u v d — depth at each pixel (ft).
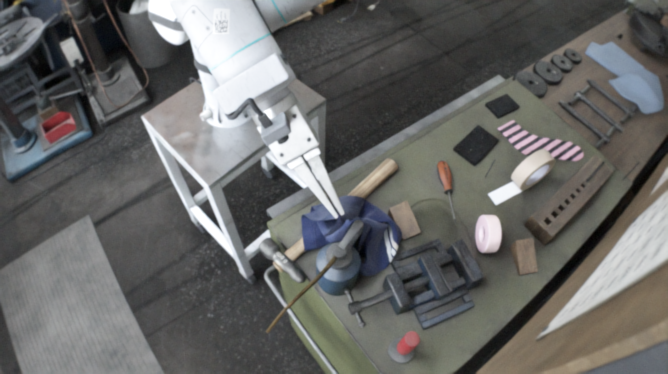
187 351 4.659
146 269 5.225
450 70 7.591
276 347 4.752
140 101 6.728
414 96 7.150
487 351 4.387
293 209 2.646
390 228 2.496
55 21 5.729
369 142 6.536
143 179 6.024
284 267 2.347
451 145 2.958
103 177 6.020
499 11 8.912
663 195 1.199
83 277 5.082
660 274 0.628
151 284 5.112
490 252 2.407
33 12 5.333
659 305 0.514
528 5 9.193
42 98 6.013
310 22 8.289
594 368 0.624
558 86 3.639
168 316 4.889
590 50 3.931
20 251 5.228
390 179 2.776
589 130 3.338
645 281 0.681
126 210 5.712
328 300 2.303
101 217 5.627
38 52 7.823
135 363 4.510
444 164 2.775
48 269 5.097
